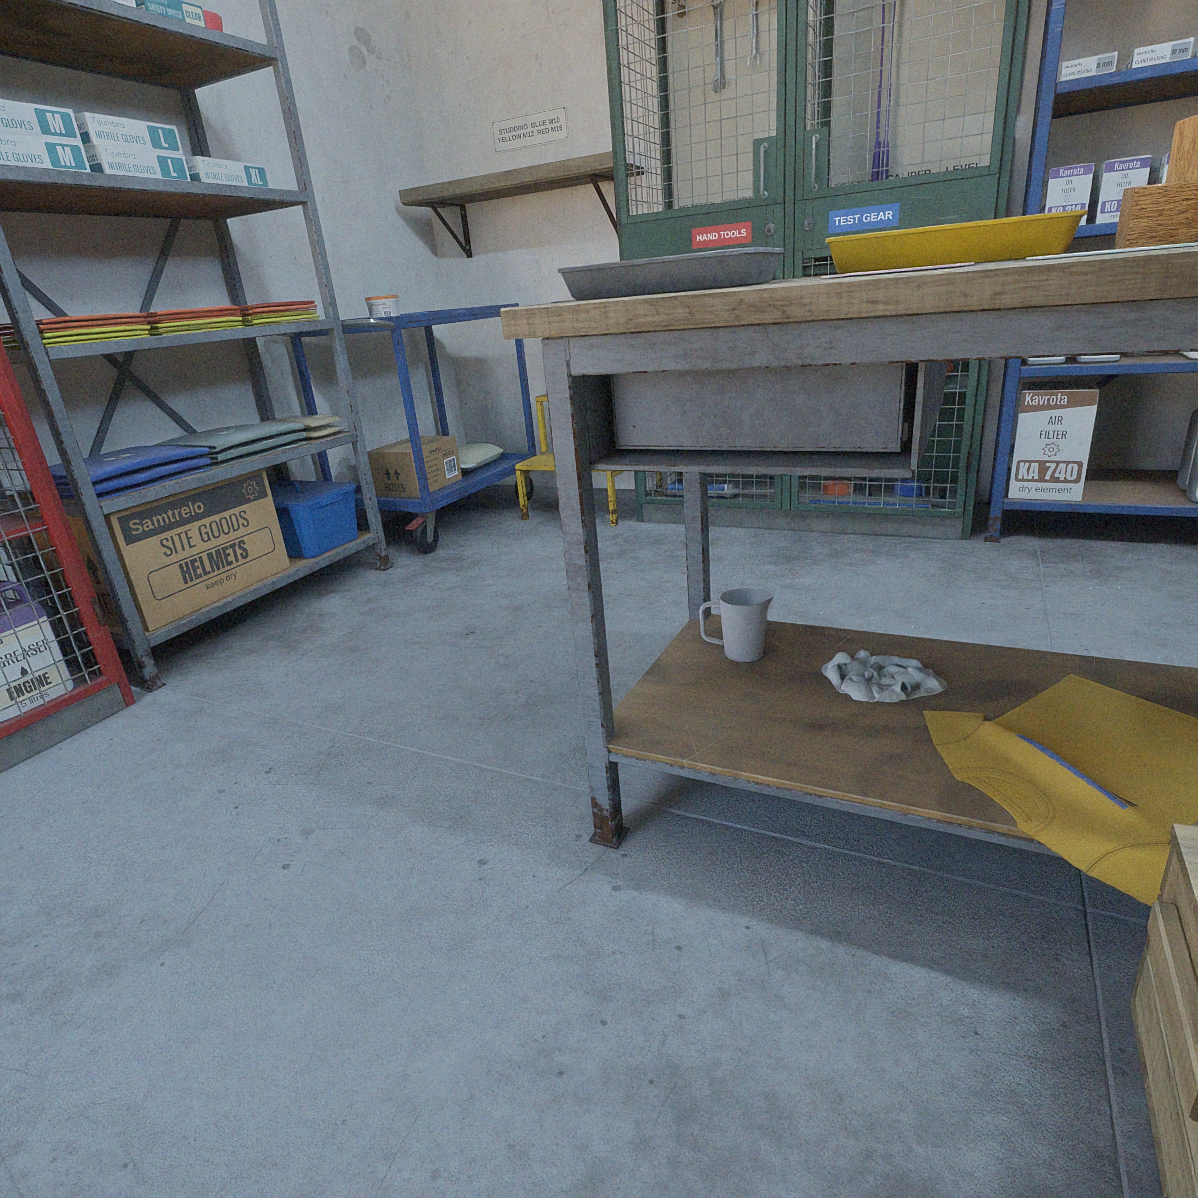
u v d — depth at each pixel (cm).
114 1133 88.1
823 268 235.8
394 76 312.0
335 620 230.2
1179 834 77.1
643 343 90.9
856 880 114.5
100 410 220.7
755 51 256.0
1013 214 247.1
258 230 261.9
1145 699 117.6
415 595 244.2
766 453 100.1
